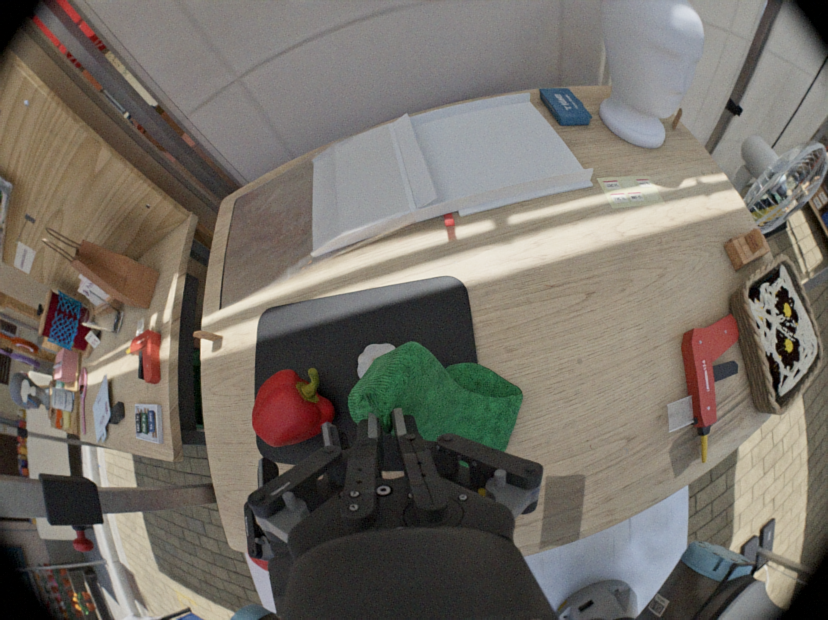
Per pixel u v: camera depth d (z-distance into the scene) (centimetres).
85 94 18.7
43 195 22.0
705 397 20.3
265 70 36.7
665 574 17.6
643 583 18.4
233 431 34.7
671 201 30.9
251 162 55.1
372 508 8.5
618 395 25.9
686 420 21.1
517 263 33.7
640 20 16.2
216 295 44.1
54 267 38.7
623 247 31.0
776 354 16.1
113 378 43.6
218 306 43.1
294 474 11.3
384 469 28.7
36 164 16.0
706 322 24.7
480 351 31.4
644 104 27.6
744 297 19.9
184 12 18.8
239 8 23.3
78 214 32.7
